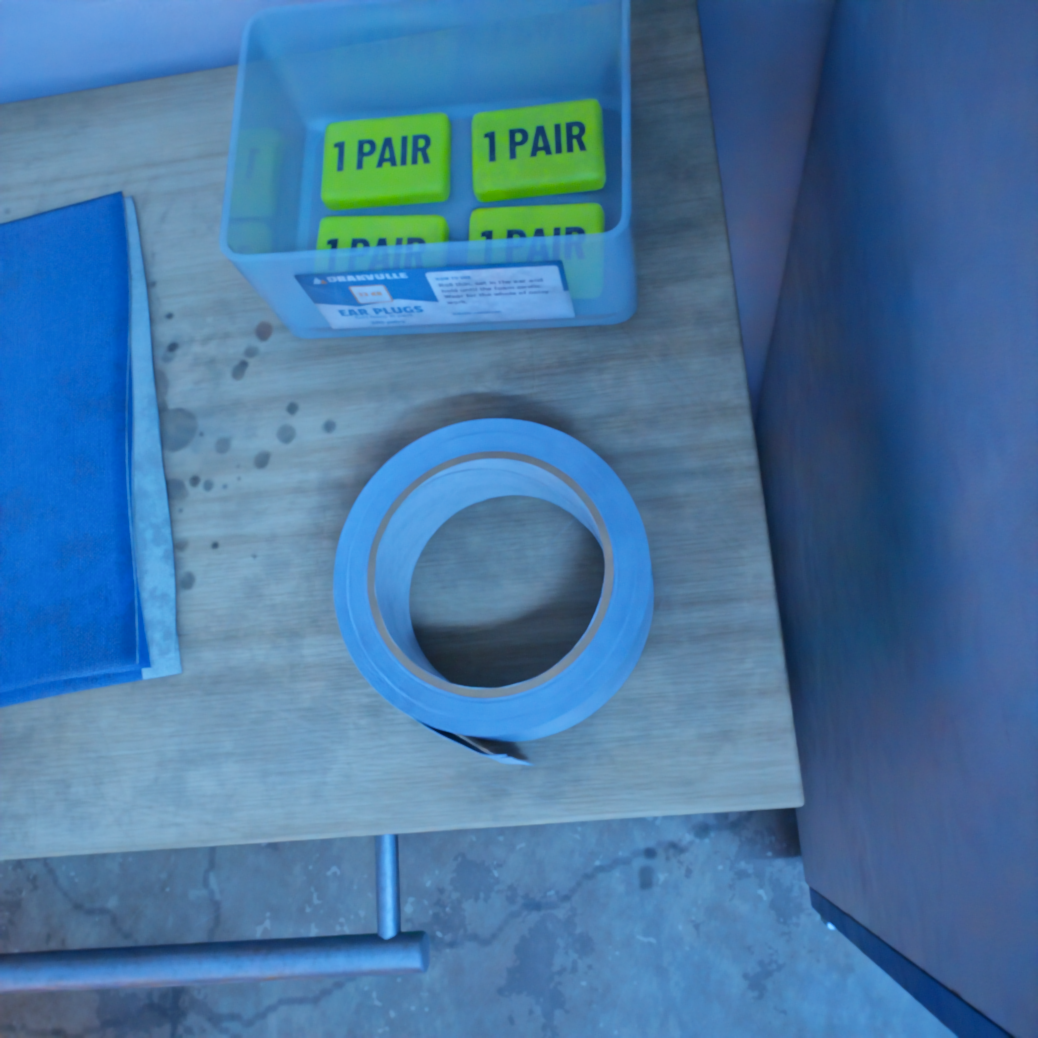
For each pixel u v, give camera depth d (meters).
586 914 1.031
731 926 1.008
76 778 0.395
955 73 0.301
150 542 0.413
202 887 1.095
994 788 0.335
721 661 0.371
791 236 0.631
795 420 0.695
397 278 0.373
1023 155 0.256
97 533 0.413
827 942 0.991
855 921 0.678
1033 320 0.261
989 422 0.302
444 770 0.375
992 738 0.331
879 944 0.594
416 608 0.393
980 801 0.352
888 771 0.504
